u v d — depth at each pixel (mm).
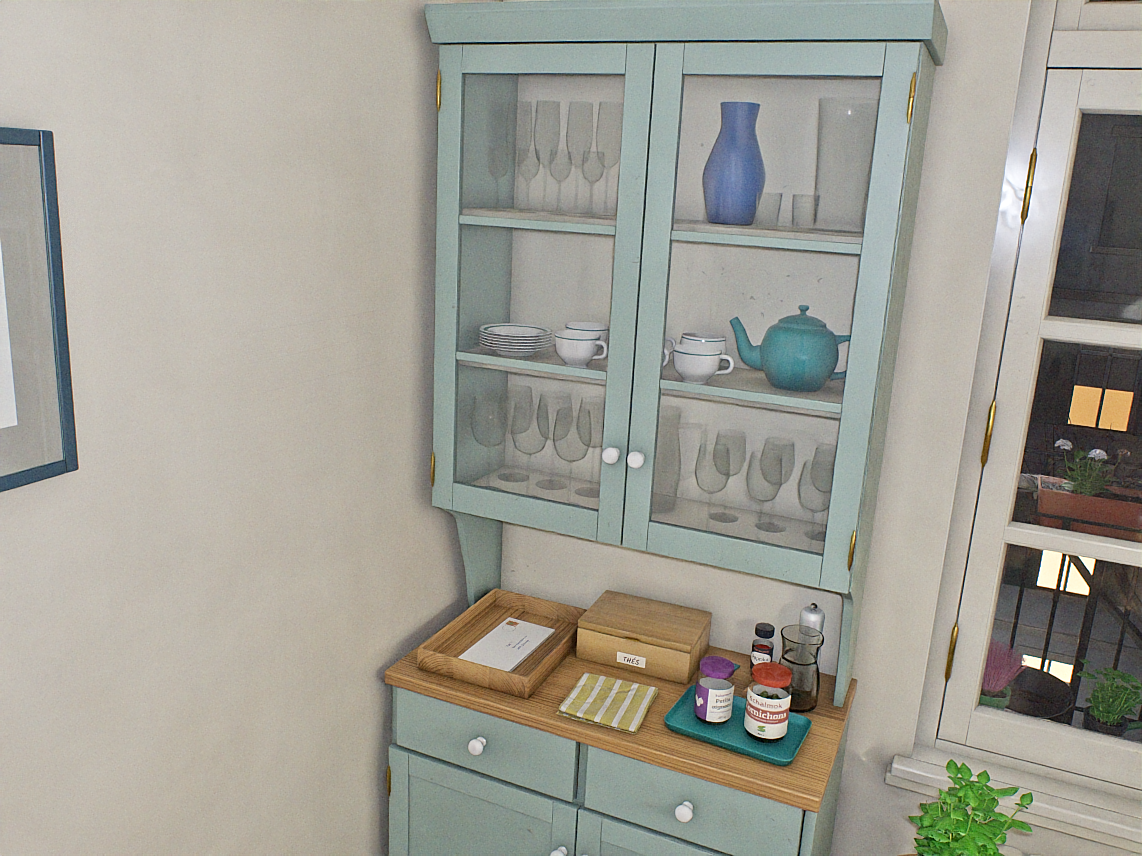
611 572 2084
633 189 1586
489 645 1944
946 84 1642
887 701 1919
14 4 1009
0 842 1145
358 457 1719
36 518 1129
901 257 1538
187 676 1401
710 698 1691
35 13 1032
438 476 1872
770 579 1935
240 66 1319
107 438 1207
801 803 1538
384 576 1857
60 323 1093
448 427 1838
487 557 2126
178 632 1371
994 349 1755
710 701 1693
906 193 1459
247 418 1438
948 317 1721
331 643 1726
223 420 1392
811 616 1815
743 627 1982
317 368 1574
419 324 1839
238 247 1368
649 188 1574
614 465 1708
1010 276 1718
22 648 1136
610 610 1971
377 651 1874
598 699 1775
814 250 1488
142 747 1338
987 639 1874
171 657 1365
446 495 1874
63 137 1087
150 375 1256
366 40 1562
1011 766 1902
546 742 1731
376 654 1872
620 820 1710
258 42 1343
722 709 1696
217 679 1461
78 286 1135
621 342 1653
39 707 1170
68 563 1180
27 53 1031
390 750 1892
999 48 1598
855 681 1903
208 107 1278
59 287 1084
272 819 1640
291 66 1411
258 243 1404
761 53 1456
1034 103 1645
